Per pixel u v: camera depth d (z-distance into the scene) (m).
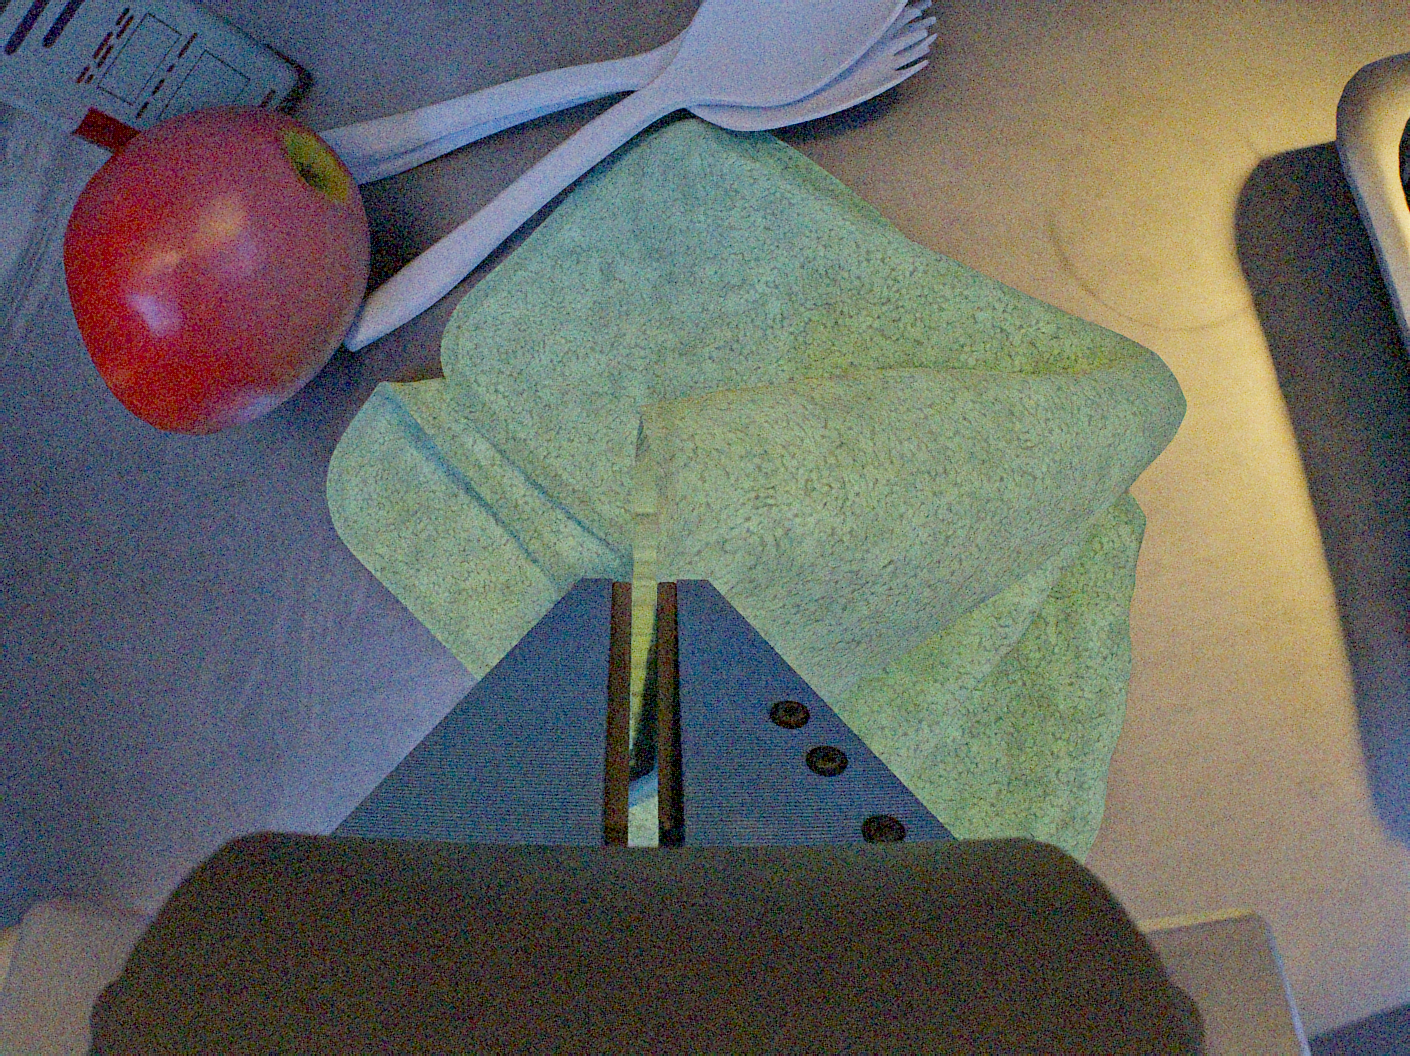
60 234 0.294
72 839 0.284
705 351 0.233
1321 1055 0.997
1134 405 0.192
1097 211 0.231
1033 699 0.222
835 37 0.229
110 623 0.282
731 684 0.102
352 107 0.272
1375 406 0.216
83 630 0.284
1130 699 0.226
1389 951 0.209
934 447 0.162
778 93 0.232
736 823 0.088
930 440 0.162
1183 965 0.054
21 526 0.291
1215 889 0.220
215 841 0.272
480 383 0.244
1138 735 0.225
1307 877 0.215
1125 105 0.231
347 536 0.262
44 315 0.293
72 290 0.207
